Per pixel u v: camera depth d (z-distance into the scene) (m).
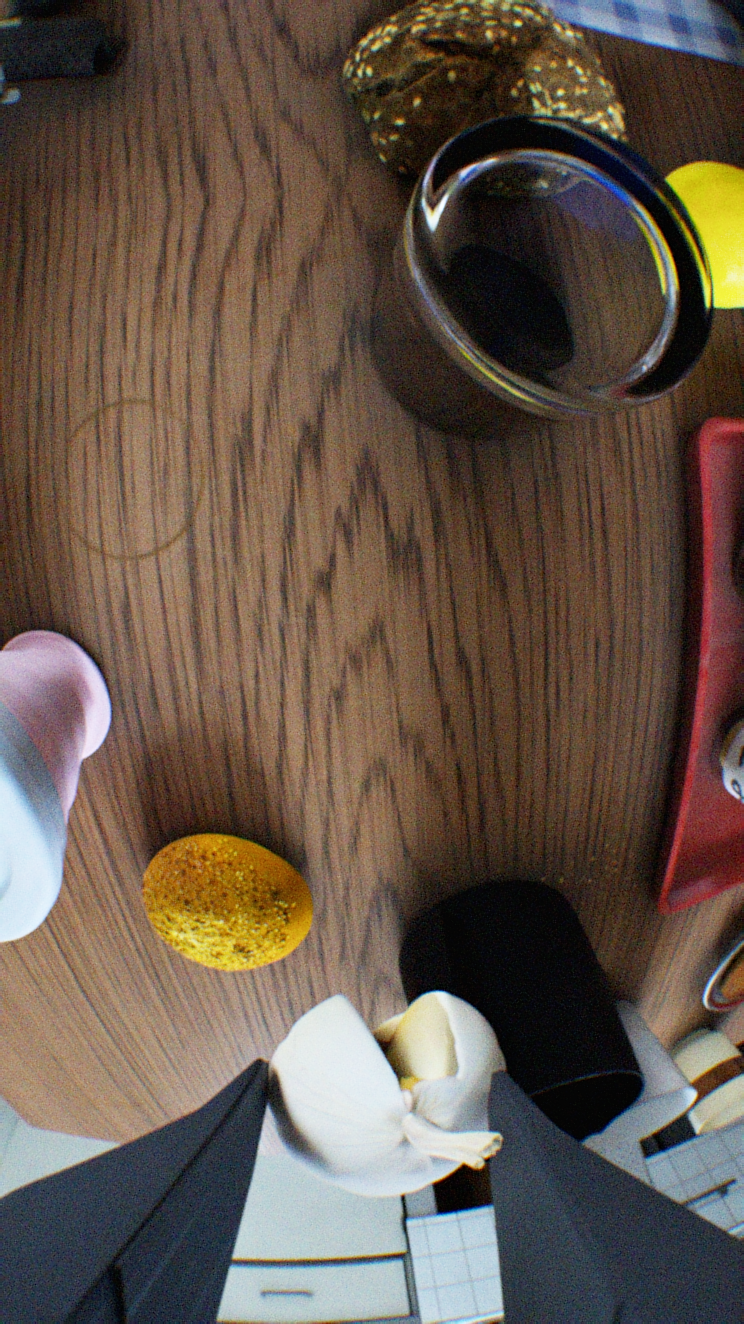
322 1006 0.104
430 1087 0.083
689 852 0.240
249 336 0.173
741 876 0.235
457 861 0.230
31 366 0.167
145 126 0.145
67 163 0.145
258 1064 0.089
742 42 0.137
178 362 0.173
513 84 0.121
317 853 0.223
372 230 0.166
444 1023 0.098
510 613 0.204
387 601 0.200
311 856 0.223
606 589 0.205
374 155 0.158
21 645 0.188
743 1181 0.579
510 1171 0.062
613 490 0.196
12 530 0.181
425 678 0.208
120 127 0.144
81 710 0.175
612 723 0.220
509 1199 0.058
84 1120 0.285
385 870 0.228
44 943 0.230
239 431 0.181
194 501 0.186
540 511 0.196
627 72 0.147
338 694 0.207
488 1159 0.139
